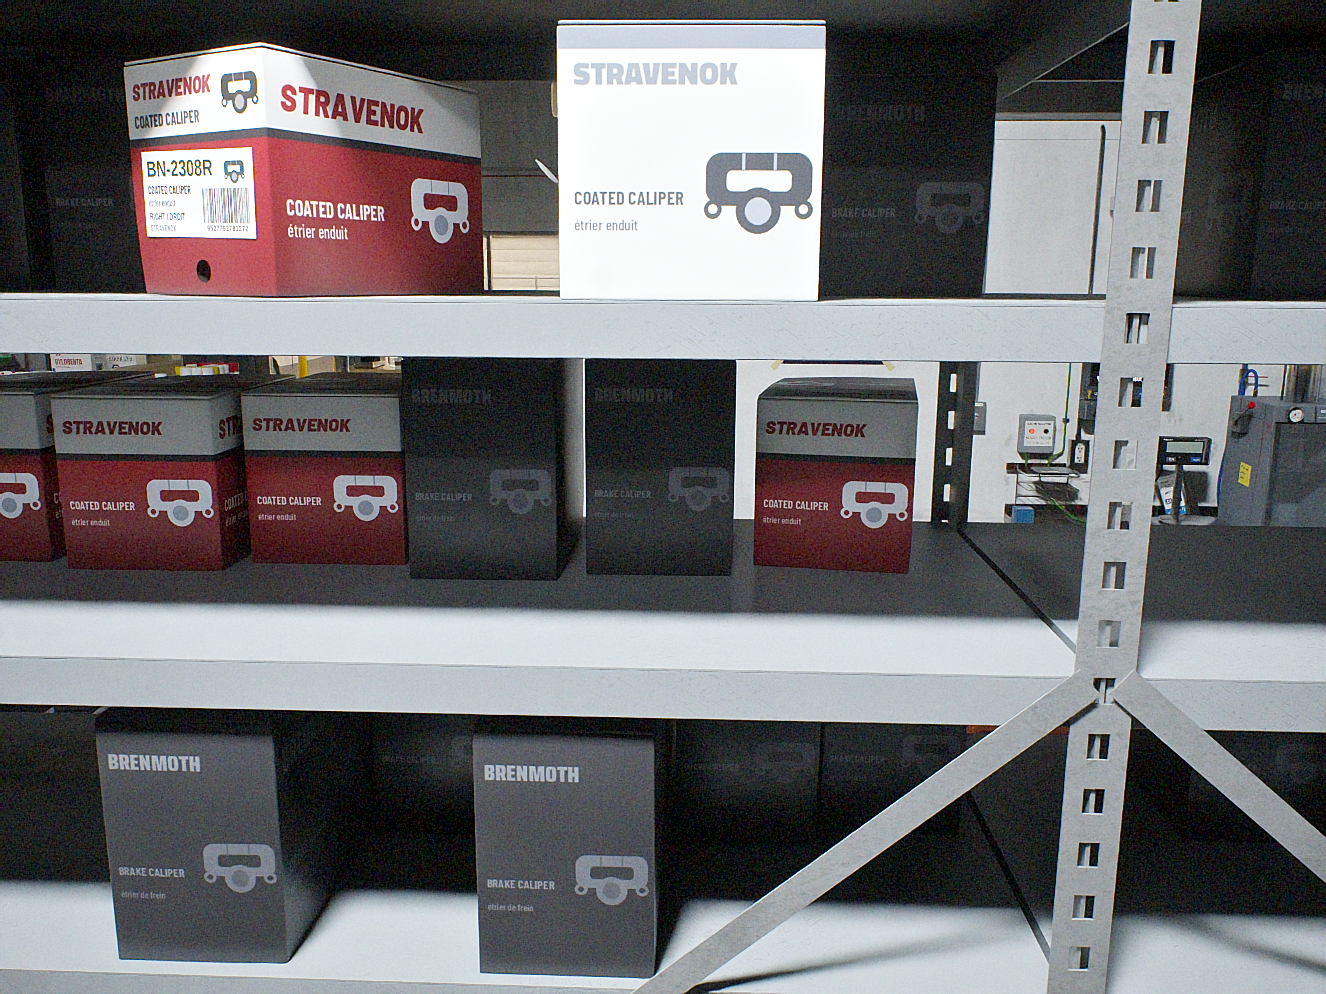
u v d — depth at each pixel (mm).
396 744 930
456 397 863
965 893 860
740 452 4441
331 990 753
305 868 795
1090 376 4226
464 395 863
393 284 750
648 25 630
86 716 1193
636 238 653
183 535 908
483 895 745
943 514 1119
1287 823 693
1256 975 761
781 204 645
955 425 1091
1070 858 706
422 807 941
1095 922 714
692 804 929
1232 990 745
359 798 918
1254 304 654
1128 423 649
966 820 975
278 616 796
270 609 813
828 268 860
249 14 921
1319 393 4008
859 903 845
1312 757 921
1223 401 4320
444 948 786
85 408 889
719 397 878
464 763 930
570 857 736
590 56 633
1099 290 4255
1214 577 915
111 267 880
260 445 921
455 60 1037
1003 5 876
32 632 758
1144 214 625
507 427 867
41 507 930
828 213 852
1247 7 877
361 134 711
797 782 922
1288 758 921
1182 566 949
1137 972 763
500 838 736
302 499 929
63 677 714
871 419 897
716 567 907
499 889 743
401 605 824
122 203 869
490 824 734
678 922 819
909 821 701
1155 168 620
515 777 727
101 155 862
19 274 876
